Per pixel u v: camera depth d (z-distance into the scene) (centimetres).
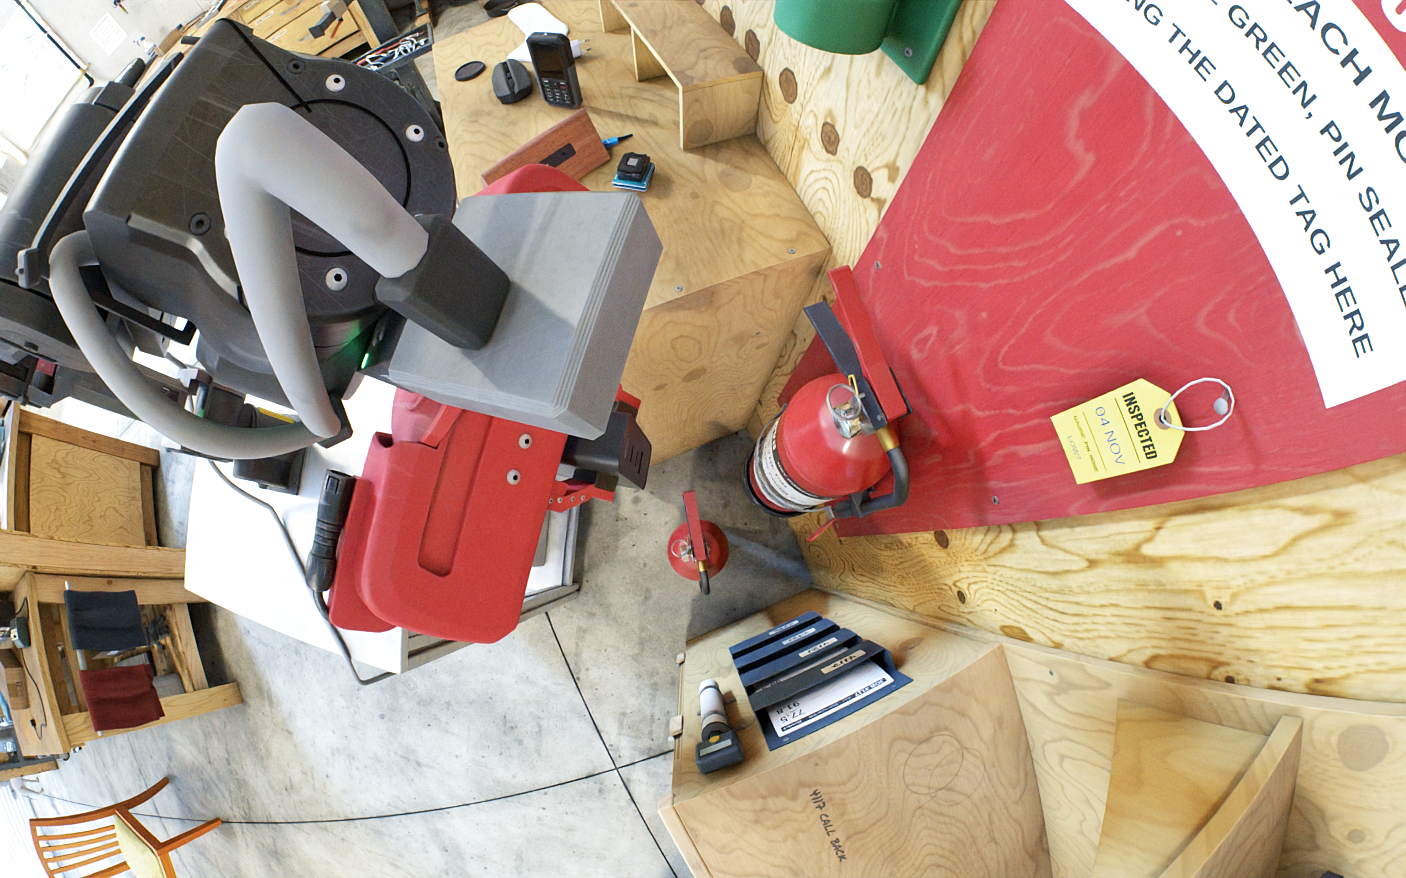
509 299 6.5
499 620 18.4
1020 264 26.2
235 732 119.0
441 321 5.4
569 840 117.8
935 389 42.7
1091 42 12.5
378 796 118.2
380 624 15.5
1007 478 36.2
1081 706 31.2
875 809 40.4
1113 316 20.4
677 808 40.8
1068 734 33.5
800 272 56.6
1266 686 12.3
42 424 70.5
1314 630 9.2
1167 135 11.8
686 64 45.7
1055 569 34.1
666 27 47.5
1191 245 13.4
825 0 21.1
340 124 6.4
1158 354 18.0
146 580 97.2
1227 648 16.0
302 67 5.4
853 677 55.1
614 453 22.4
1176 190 12.9
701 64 45.7
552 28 61.8
